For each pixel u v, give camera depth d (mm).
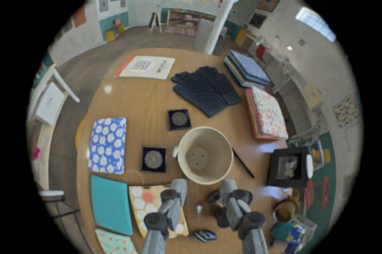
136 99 243
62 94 453
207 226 163
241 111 316
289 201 175
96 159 149
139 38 1782
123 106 226
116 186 144
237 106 320
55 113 375
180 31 2433
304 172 146
